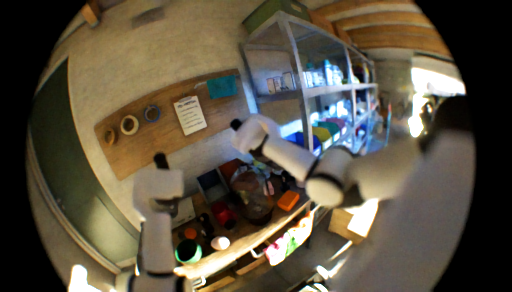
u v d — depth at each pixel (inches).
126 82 18.11
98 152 17.82
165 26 17.40
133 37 14.13
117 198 22.60
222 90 27.65
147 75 20.54
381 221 33.60
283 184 25.94
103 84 14.40
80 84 9.44
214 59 27.51
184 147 30.48
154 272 5.47
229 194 26.23
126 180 23.68
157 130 25.28
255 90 35.65
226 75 29.90
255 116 14.27
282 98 27.35
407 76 79.00
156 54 19.70
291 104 44.77
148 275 5.22
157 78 22.15
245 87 34.30
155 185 9.38
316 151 30.98
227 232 20.81
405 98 101.65
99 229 19.67
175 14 16.89
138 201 7.83
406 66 71.43
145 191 9.10
